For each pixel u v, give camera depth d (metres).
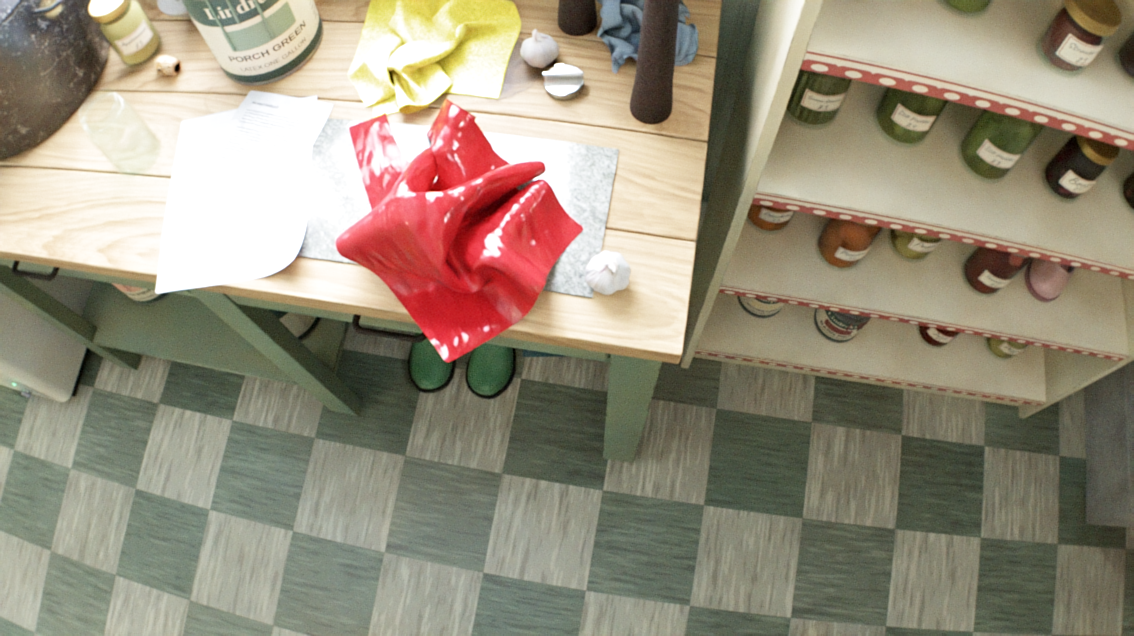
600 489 1.685
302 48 0.991
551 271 0.898
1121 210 1.030
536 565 1.627
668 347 0.868
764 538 1.644
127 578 1.595
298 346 1.356
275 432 1.728
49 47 0.889
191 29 1.055
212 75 1.018
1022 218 1.020
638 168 0.950
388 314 0.898
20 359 1.487
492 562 1.629
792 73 0.787
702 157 0.956
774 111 0.856
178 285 0.897
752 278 1.335
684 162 0.953
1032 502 1.657
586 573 1.621
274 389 1.765
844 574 1.612
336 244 0.845
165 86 1.014
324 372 1.501
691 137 0.967
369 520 1.659
